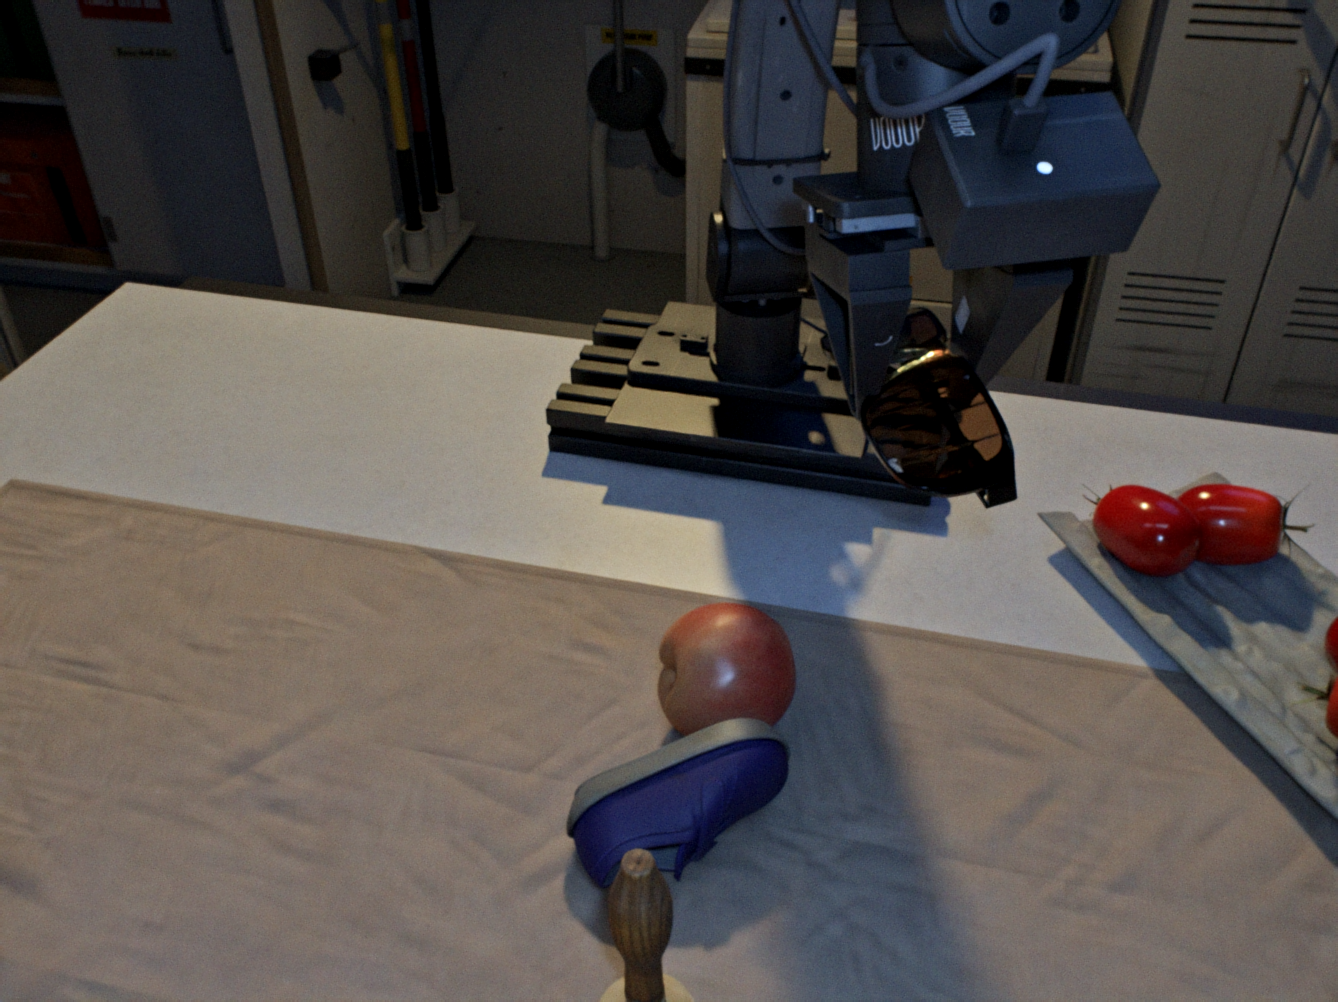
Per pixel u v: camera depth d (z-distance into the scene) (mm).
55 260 2879
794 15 720
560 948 616
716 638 680
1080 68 2058
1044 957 609
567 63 2854
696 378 933
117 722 737
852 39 2139
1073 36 391
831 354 580
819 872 650
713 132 2257
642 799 635
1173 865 651
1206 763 705
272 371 1054
